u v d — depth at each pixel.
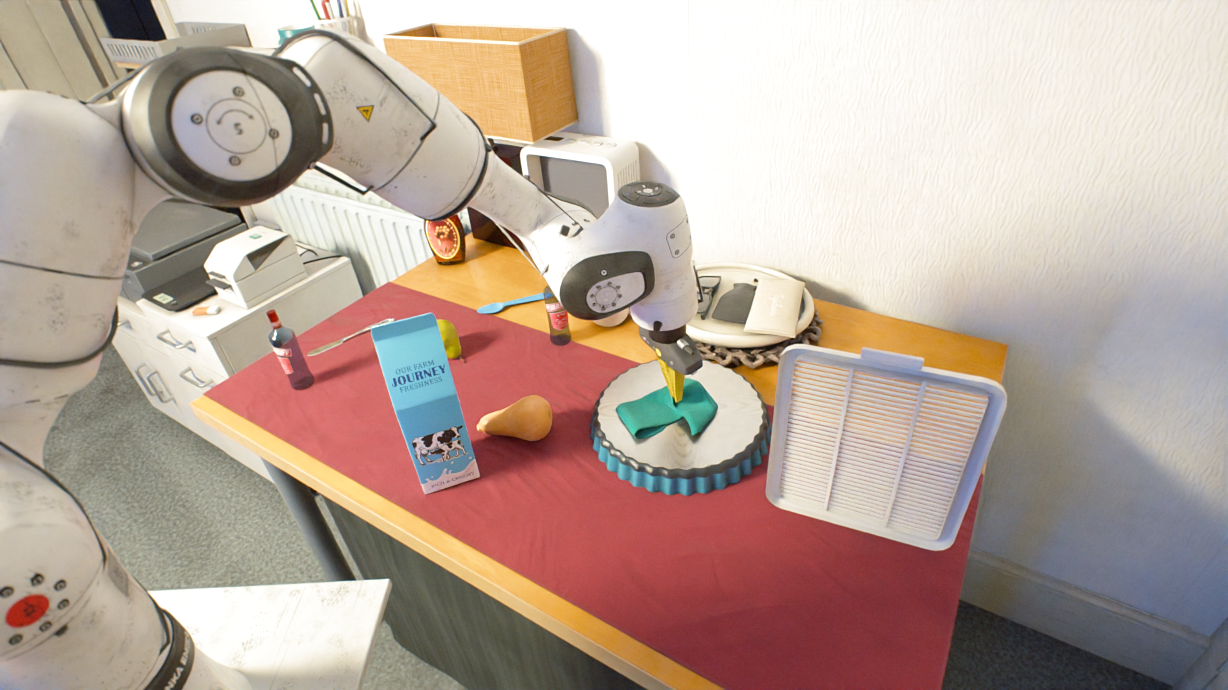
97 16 2.480
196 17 1.928
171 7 1.972
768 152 1.177
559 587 0.760
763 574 0.756
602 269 0.686
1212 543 1.111
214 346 1.500
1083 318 1.034
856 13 0.980
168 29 2.016
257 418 1.055
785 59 1.073
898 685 0.641
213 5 1.850
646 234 0.697
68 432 2.193
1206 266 0.908
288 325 1.650
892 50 0.981
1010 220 1.017
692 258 1.399
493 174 0.679
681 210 0.706
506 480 0.906
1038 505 1.259
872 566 0.754
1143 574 1.214
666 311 0.770
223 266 1.528
